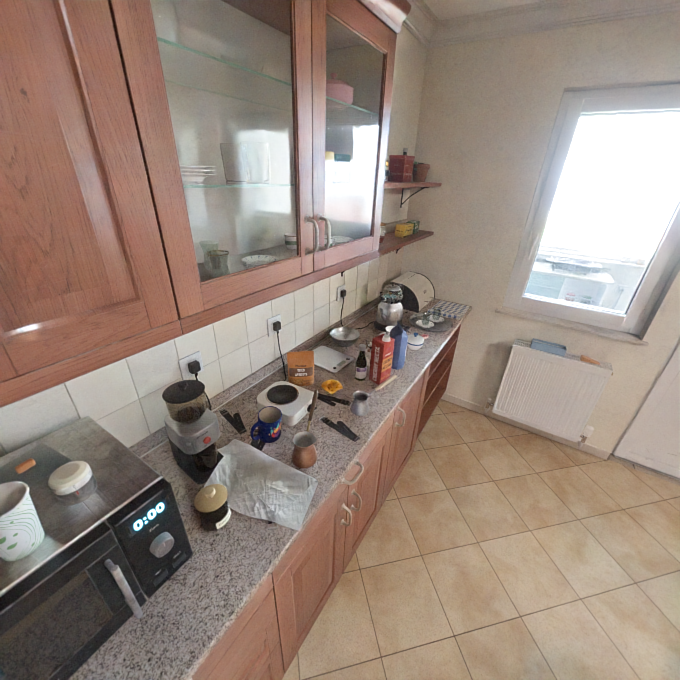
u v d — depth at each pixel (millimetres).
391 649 1329
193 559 783
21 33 401
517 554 1684
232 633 766
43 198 460
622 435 2254
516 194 1991
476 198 2116
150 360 1001
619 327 2031
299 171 875
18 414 760
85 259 522
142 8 494
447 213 2247
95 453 718
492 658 1316
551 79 1717
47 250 479
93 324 557
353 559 1633
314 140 890
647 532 1817
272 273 896
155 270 621
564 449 2355
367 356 1682
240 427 1183
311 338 1733
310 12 760
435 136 2109
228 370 1292
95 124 486
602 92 1692
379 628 1389
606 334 1988
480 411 2677
